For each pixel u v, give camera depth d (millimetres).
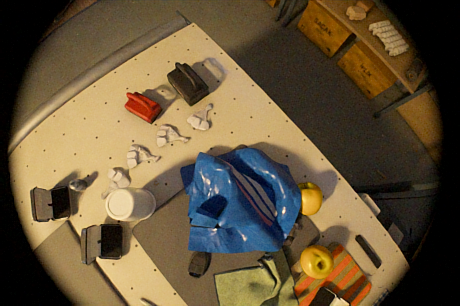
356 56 1416
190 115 529
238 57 1539
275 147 529
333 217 495
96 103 520
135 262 431
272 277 413
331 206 502
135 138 504
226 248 443
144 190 439
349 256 468
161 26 602
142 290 417
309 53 1614
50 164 468
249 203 422
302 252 440
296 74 1545
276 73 1531
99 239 422
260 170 456
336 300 419
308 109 1474
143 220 454
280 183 429
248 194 468
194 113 522
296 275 452
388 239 490
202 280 431
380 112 1437
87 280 404
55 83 1365
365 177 1377
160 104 533
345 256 468
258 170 459
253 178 489
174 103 537
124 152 493
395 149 1460
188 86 512
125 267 426
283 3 1488
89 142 491
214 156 470
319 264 405
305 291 440
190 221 454
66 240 422
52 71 1389
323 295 430
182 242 449
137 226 449
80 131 496
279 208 440
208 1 1678
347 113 1497
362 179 1371
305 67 1571
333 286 447
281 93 1488
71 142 487
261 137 533
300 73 1551
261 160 460
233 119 540
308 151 534
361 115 1506
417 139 1509
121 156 490
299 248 466
